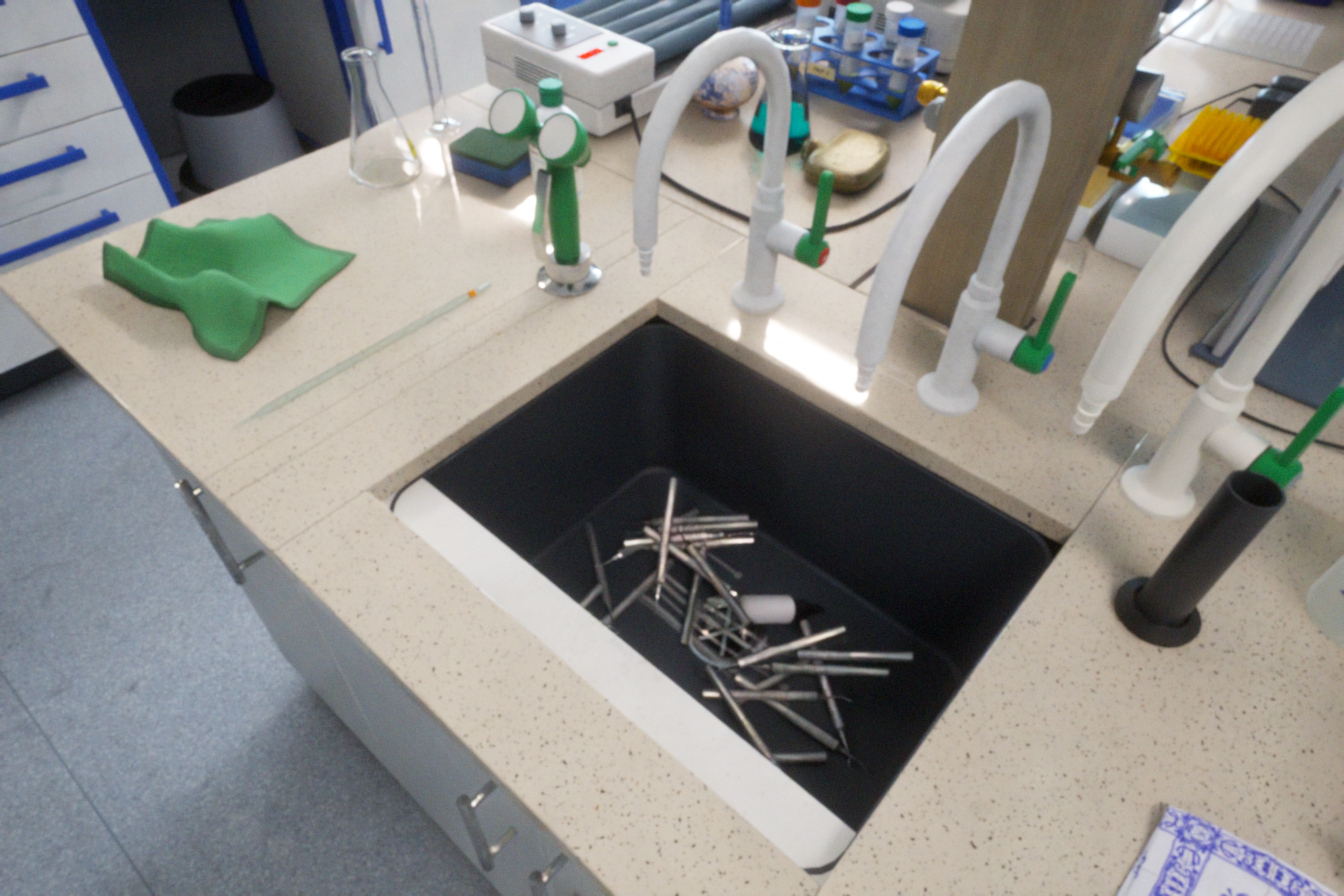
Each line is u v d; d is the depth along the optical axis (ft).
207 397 2.666
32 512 6.084
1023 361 2.416
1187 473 2.318
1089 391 1.592
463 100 4.059
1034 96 1.830
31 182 6.025
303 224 3.325
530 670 2.050
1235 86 4.266
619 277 3.132
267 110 7.541
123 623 5.492
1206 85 4.273
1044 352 2.386
